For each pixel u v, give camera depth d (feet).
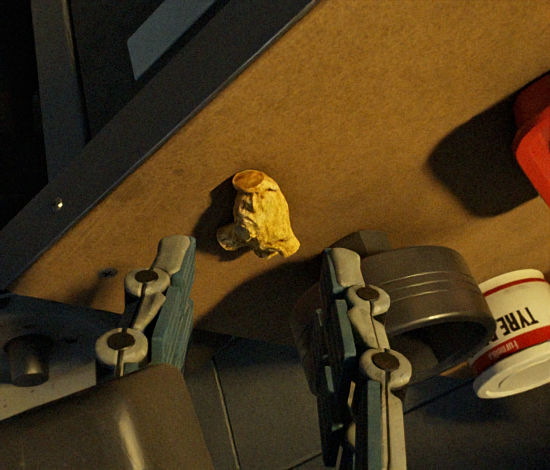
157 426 0.209
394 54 0.908
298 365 3.117
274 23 0.837
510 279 1.704
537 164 1.079
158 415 0.214
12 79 3.257
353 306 0.675
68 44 1.397
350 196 1.187
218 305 1.412
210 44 0.918
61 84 1.365
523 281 1.697
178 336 0.691
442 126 1.082
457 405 2.551
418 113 1.035
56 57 1.417
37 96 4.487
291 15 0.819
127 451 0.192
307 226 1.235
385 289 1.089
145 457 0.194
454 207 1.330
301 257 1.331
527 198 1.385
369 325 0.650
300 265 1.360
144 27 1.204
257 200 1.008
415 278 1.097
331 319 0.692
